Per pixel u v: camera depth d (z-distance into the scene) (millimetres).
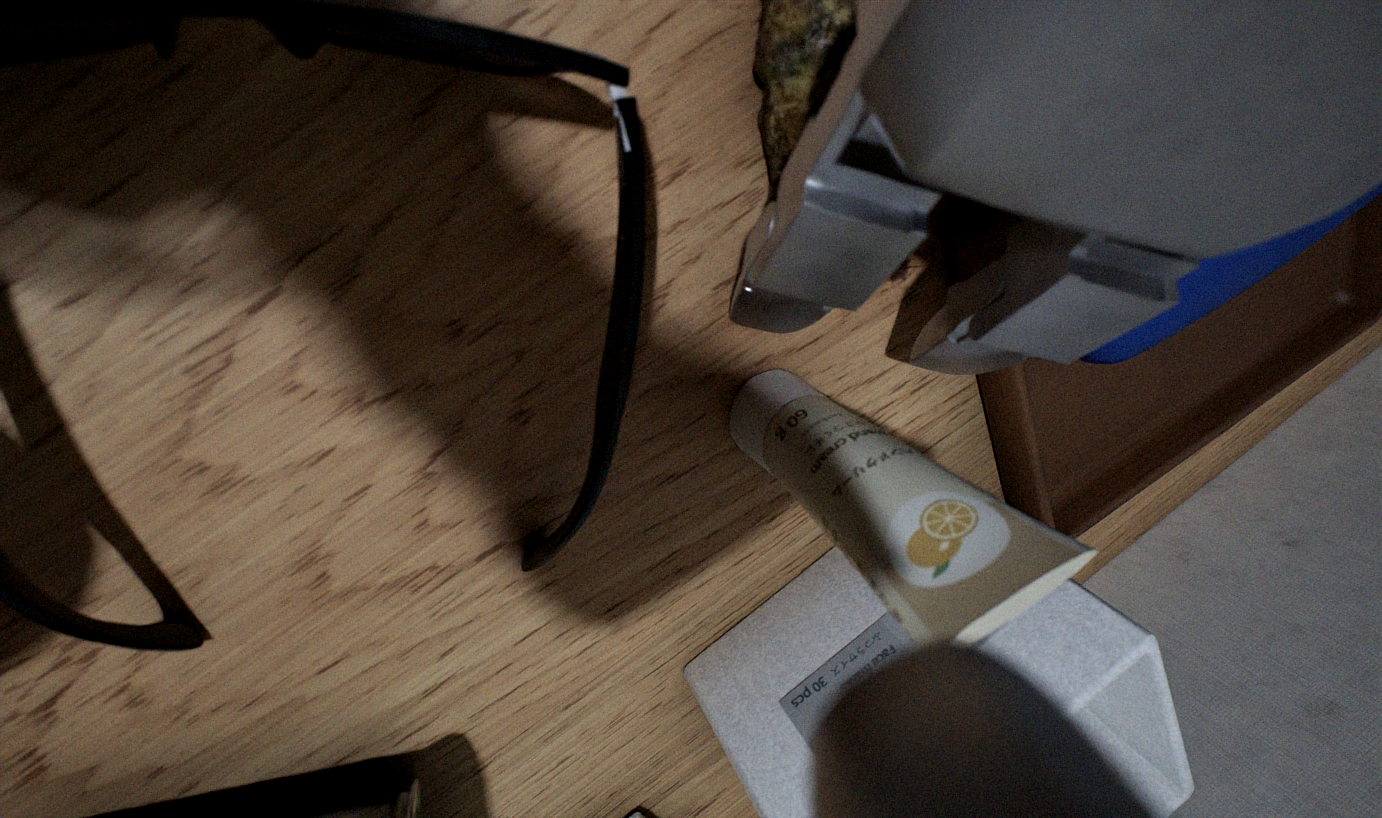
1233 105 99
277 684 213
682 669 272
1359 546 309
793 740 227
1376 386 361
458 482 212
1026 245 163
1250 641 301
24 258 156
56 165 153
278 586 203
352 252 180
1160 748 237
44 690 189
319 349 185
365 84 168
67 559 180
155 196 161
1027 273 161
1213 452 353
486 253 192
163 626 186
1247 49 92
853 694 56
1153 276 152
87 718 196
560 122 187
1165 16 90
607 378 182
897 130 114
